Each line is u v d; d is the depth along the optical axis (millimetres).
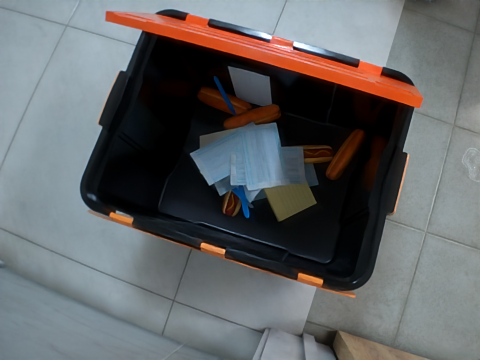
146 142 866
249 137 1009
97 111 1083
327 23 1156
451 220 1062
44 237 1013
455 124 1113
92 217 1028
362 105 936
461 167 1090
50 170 1047
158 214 970
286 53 664
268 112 1038
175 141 1015
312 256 1022
